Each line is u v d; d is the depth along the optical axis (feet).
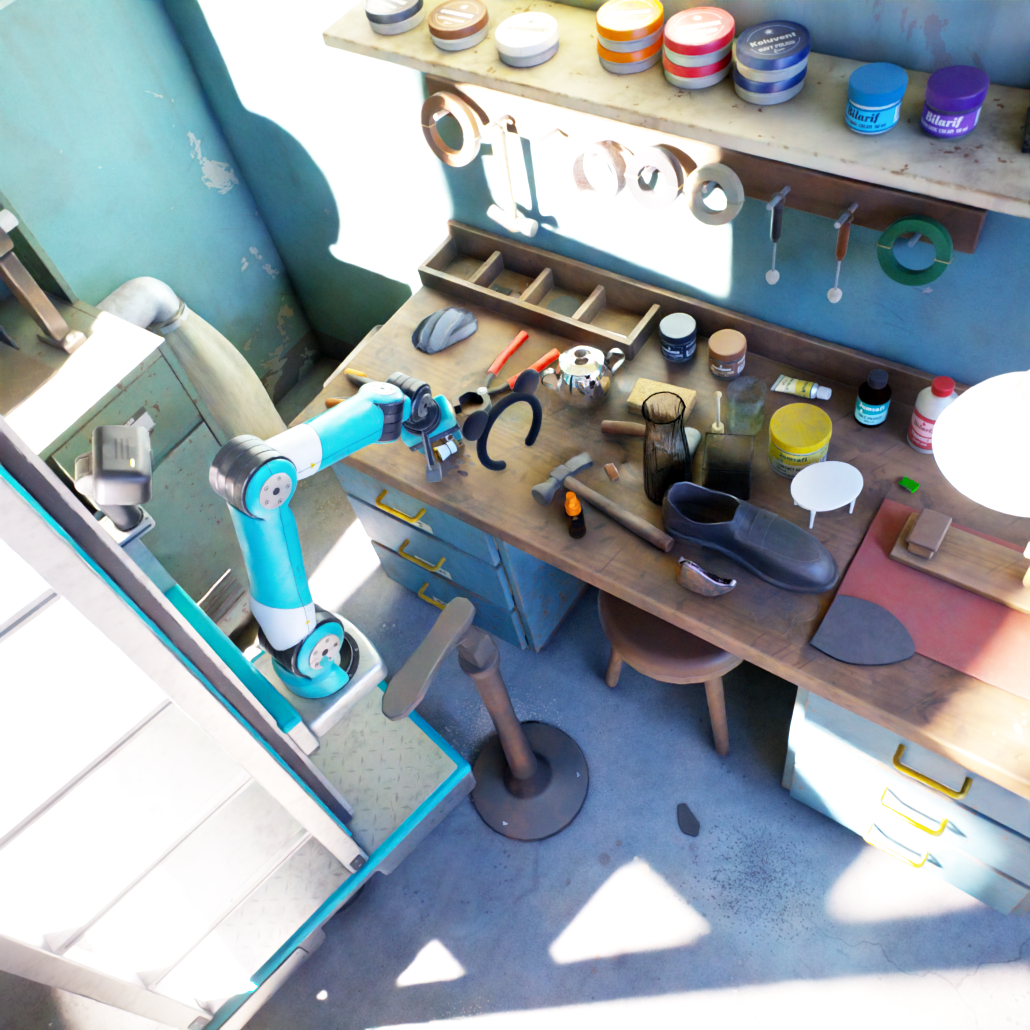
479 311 6.387
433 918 6.190
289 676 5.201
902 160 3.751
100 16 6.361
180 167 7.250
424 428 5.213
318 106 6.532
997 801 4.601
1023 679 4.429
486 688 5.257
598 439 5.611
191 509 6.477
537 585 6.497
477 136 5.564
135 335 5.816
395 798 6.188
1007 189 3.571
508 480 5.531
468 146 5.610
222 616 7.154
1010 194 3.554
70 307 6.053
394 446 5.807
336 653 5.202
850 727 4.891
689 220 5.395
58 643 4.131
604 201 5.277
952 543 4.825
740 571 4.970
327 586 7.786
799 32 3.999
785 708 6.652
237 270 8.066
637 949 5.917
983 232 4.458
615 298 6.158
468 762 6.753
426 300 6.525
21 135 6.225
